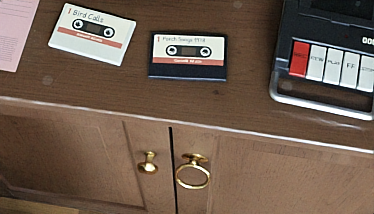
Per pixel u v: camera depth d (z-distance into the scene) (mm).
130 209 1558
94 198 1536
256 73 936
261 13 958
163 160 1168
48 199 1599
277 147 1032
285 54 877
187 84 935
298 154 1039
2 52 954
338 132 913
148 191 1380
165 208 1494
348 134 912
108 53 940
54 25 962
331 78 870
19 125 1116
